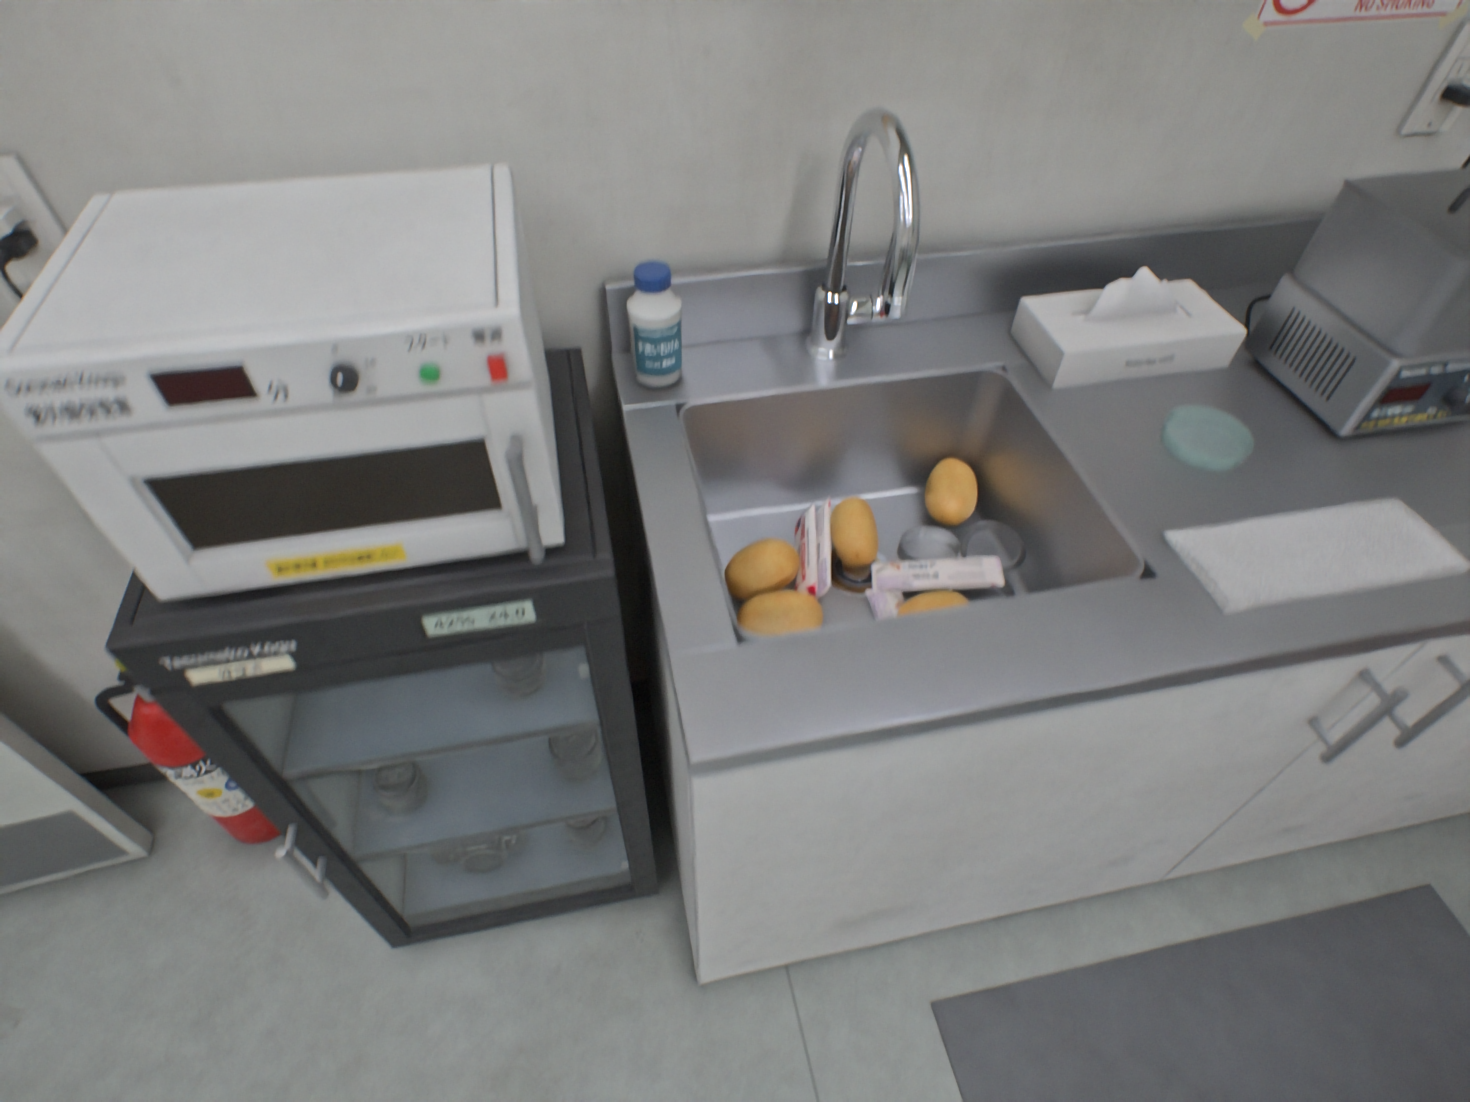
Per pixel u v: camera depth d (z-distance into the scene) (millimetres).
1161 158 972
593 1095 1167
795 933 1104
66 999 1241
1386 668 841
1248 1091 1178
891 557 1017
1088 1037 1221
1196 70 901
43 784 1175
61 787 1193
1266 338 955
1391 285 801
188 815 1437
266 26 704
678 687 670
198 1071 1181
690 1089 1174
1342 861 1407
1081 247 1008
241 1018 1227
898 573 968
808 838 861
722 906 964
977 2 805
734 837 819
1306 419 915
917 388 976
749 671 681
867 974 1278
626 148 839
